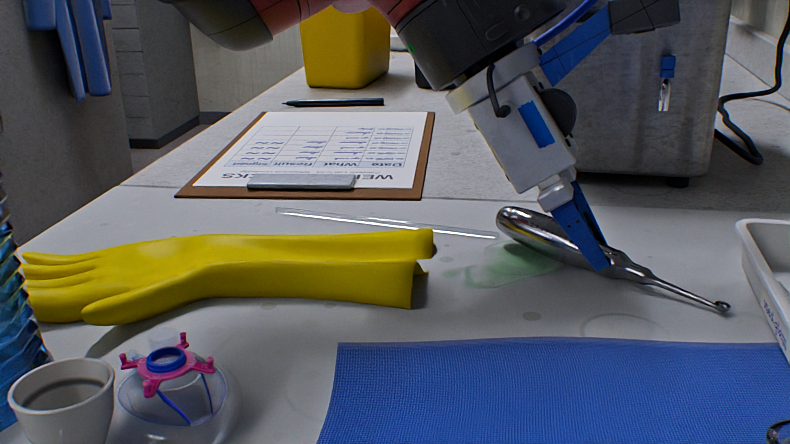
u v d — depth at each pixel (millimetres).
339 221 647
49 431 339
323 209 674
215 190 719
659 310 490
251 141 871
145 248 559
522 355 441
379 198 692
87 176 2656
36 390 366
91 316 453
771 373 419
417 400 402
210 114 4597
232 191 715
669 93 654
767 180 721
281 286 514
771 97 1038
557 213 502
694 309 491
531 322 479
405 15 511
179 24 4299
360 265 510
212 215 666
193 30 4437
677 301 501
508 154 512
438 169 774
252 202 695
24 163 2323
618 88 678
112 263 527
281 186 712
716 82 660
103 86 2471
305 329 477
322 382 422
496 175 752
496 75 499
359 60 1125
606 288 521
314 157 807
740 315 482
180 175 774
